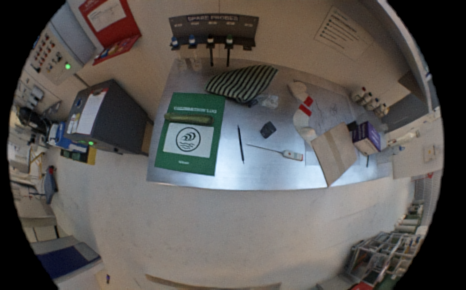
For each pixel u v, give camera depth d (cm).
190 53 52.9
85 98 54.6
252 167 44.9
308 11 23.6
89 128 49.4
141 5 21.8
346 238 114.1
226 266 109.5
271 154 46.1
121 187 123.7
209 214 123.2
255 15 31.8
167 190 126.6
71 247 58.5
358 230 115.6
